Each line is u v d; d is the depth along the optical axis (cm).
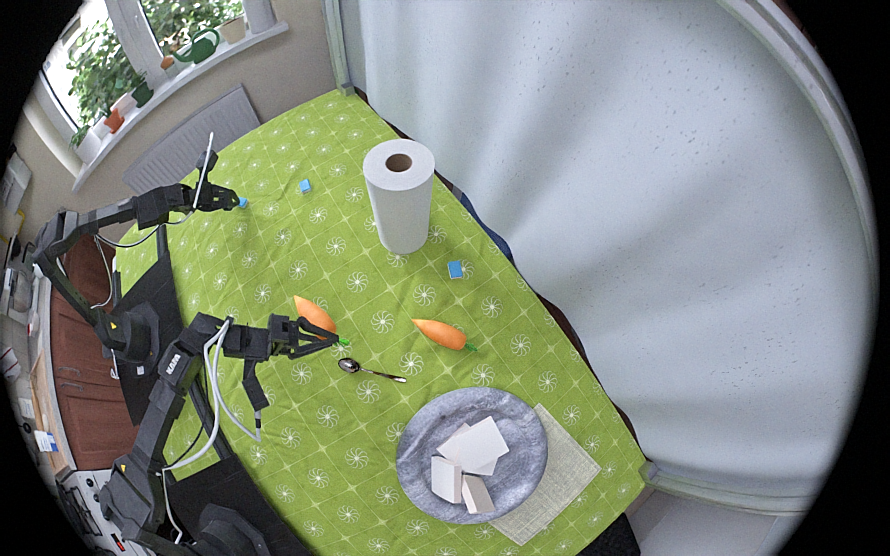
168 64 53.2
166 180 92.7
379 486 42.5
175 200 36.3
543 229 46.7
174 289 48.5
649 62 15.7
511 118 37.3
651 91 17.7
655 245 27.2
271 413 45.5
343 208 62.6
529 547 37.5
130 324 36.2
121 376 37.3
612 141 25.9
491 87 36.7
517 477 43.0
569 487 43.3
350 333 52.9
